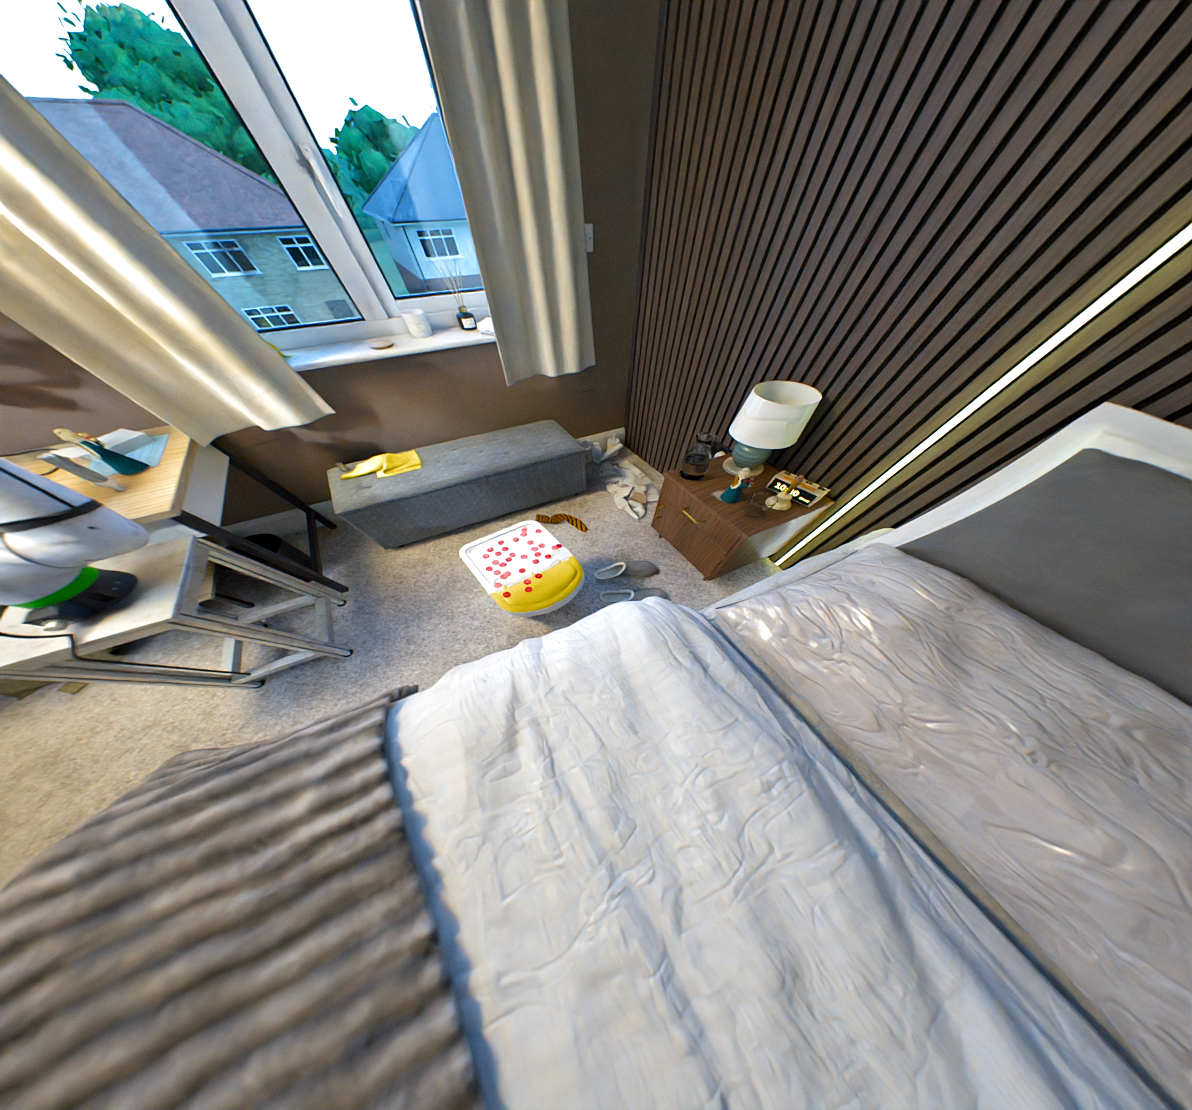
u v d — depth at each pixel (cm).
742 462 117.3
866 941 37.6
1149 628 44.8
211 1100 31.6
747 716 54.9
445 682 62.0
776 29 69.4
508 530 117.4
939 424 80.3
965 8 51.8
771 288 96.1
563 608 142.2
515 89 79.1
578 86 89.3
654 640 62.2
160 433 108.9
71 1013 34.9
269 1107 31.6
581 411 185.4
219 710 115.9
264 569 108.8
